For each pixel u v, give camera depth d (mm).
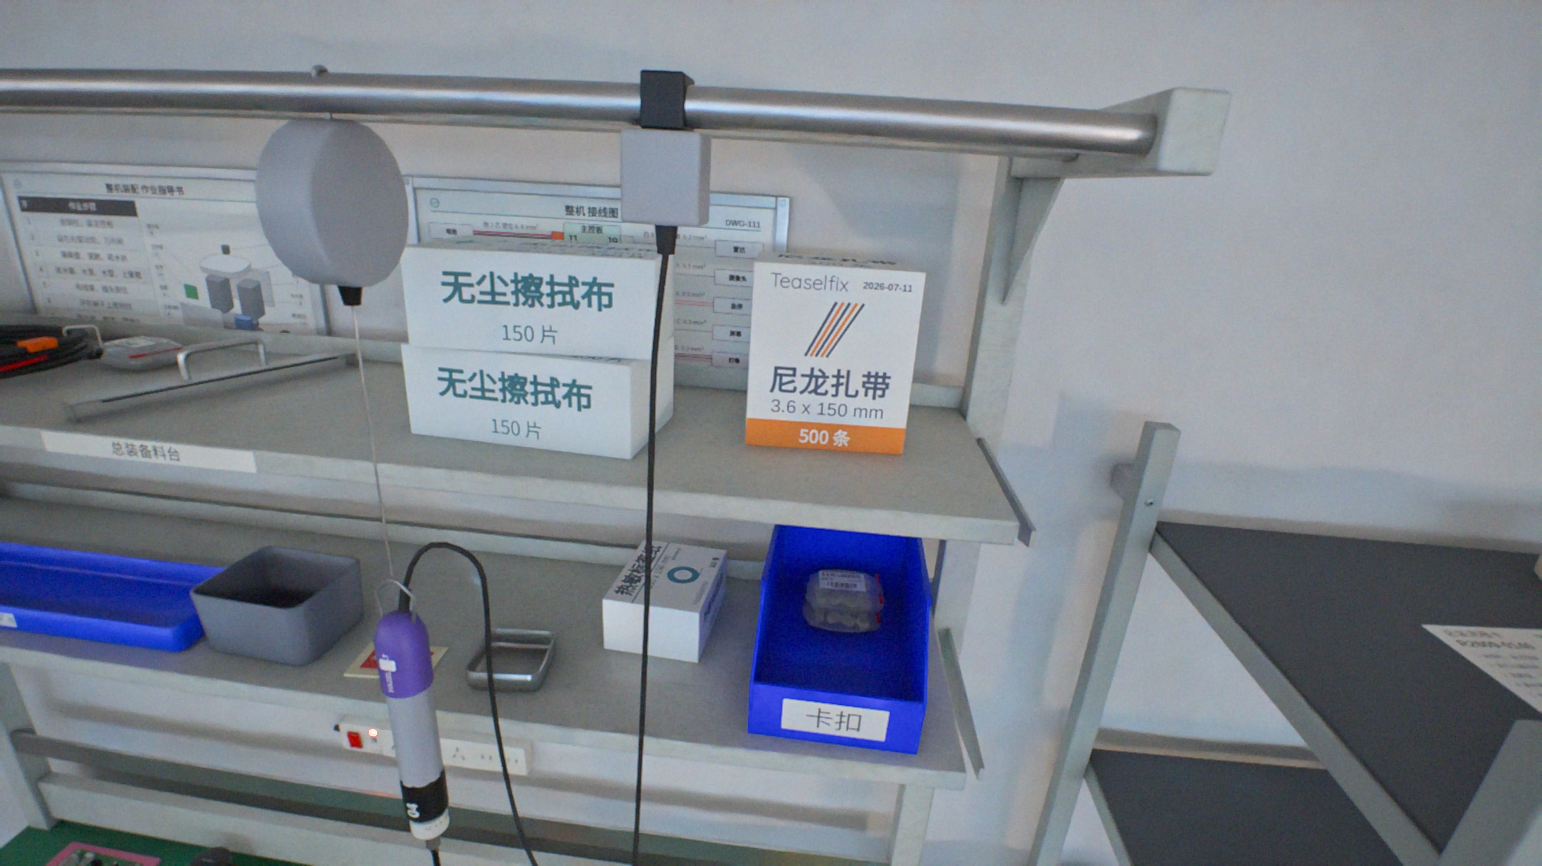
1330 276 743
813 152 751
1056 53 698
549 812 1120
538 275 544
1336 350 768
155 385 628
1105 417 819
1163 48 687
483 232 809
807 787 1051
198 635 684
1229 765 904
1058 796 921
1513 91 667
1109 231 750
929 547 897
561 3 723
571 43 736
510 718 620
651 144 368
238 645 660
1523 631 620
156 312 881
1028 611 915
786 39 716
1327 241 732
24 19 774
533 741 1071
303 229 372
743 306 810
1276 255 742
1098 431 825
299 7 746
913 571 733
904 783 599
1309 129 698
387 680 509
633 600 701
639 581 734
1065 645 927
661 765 1063
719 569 771
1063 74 703
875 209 765
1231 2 667
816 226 777
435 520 952
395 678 508
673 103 363
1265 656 576
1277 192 721
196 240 843
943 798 1035
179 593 753
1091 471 843
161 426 583
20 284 880
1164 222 742
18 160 833
